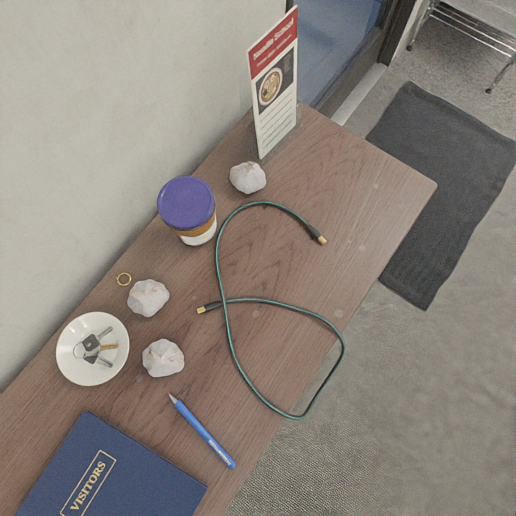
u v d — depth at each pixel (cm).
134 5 39.6
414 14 155.4
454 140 160.5
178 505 49.9
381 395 132.8
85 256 58.4
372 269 60.9
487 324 140.4
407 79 169.1
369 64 163.5
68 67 37.3
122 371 55.9
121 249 66.5
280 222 62.7
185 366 56.3
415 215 63.6
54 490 50.1
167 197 52.8
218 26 53.1
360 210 63.7
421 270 144.7
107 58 40.5
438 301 142.3
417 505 123.9
